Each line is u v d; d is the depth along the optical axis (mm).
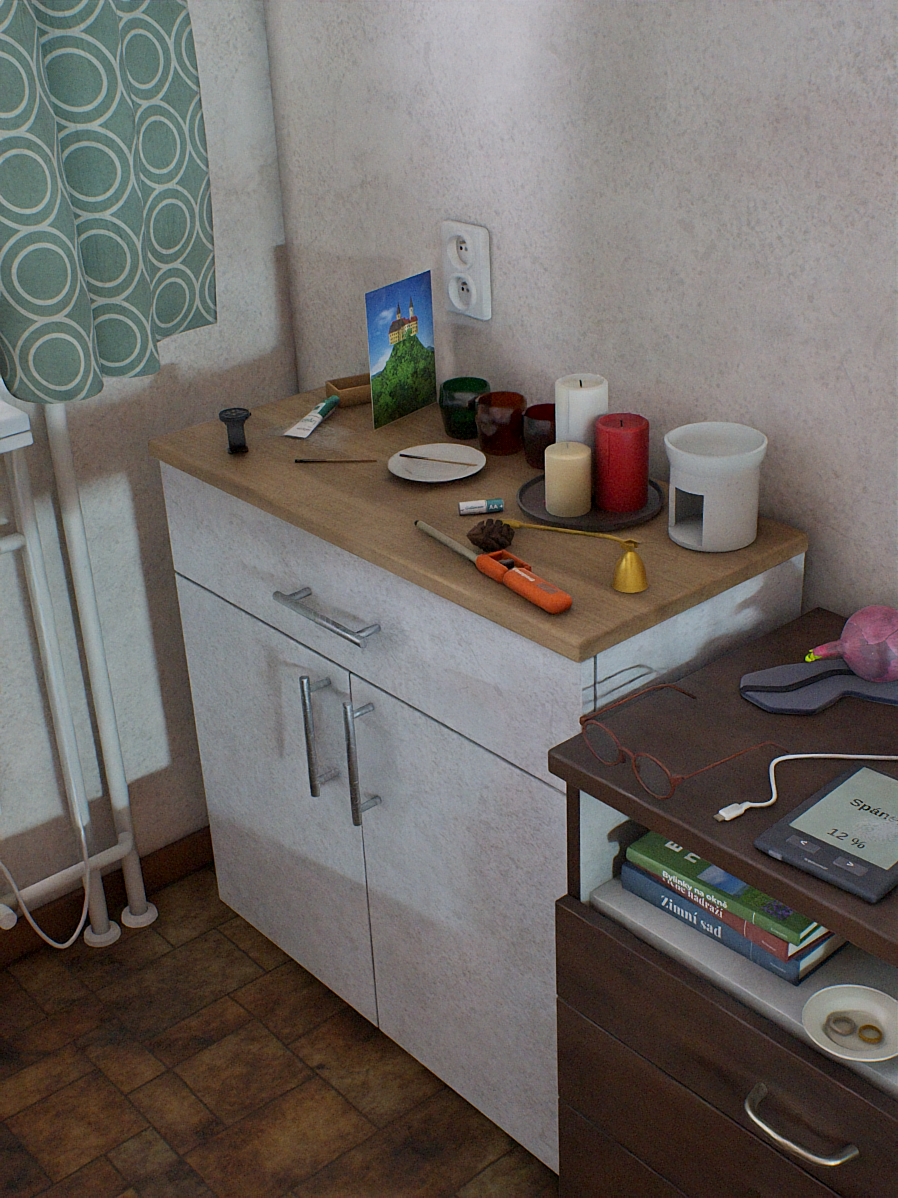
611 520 1651
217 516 1893
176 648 2320
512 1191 1864
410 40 1870
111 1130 1979
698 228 1624
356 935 1979
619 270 1731
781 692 1472
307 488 1783
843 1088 1261
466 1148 1927
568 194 1753
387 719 1744
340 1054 2084
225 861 2216
